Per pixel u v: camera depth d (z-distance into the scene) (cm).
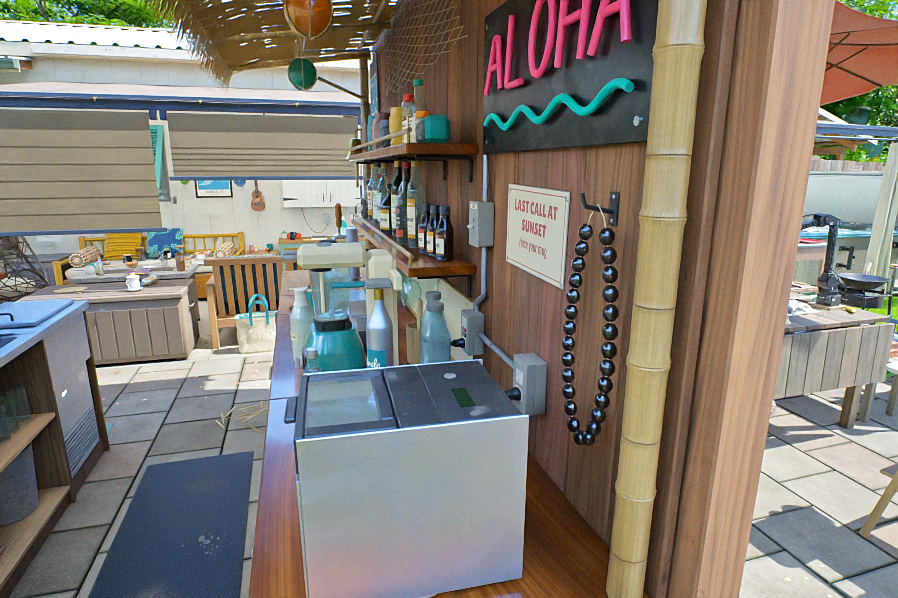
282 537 94.9
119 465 281.9
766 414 71.6
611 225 85.7
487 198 138.3
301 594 82.1
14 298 452.2
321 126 433.6
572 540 94.6
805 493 260.1
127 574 204.8
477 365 96.6
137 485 264.1
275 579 85.1
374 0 223.3
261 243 718.7
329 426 73.4
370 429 72.6
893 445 305.7
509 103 118.6
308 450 70.2
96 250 635.8
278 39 265.6
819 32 59.7
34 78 602.8
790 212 64.5
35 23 811.8
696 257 68.2
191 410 347.4
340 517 73.7
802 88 60.8
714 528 73.9
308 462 70.6
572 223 98.6
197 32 203.5
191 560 212.9
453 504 77.6
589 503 99.2
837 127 589.5
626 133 77.8
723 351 68.1
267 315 452.0
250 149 422.3
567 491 107.6
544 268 110.3
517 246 123.1
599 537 95.8
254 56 288.4
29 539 209.5
